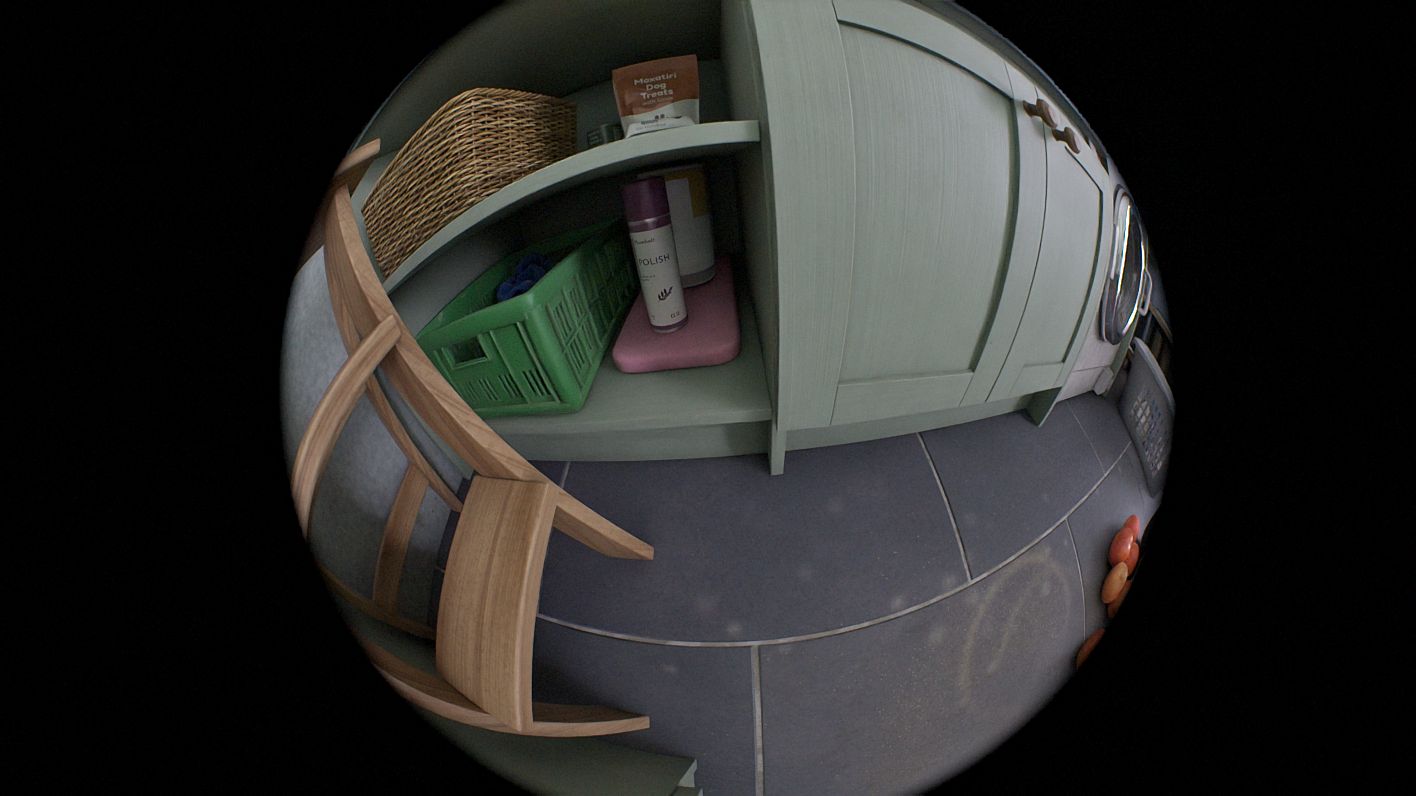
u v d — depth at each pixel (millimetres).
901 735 108
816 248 203
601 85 390
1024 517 280
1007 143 104
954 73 73
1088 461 276
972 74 63
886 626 245
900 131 135
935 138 130
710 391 371
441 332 255
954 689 134
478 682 70
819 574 317
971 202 162
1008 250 182
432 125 78
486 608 125
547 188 180
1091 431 320
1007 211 156
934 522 333
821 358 271
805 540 355
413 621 145
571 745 97
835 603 284
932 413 421
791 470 437
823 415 322
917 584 275
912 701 148
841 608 278
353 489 143
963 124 111
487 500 199
